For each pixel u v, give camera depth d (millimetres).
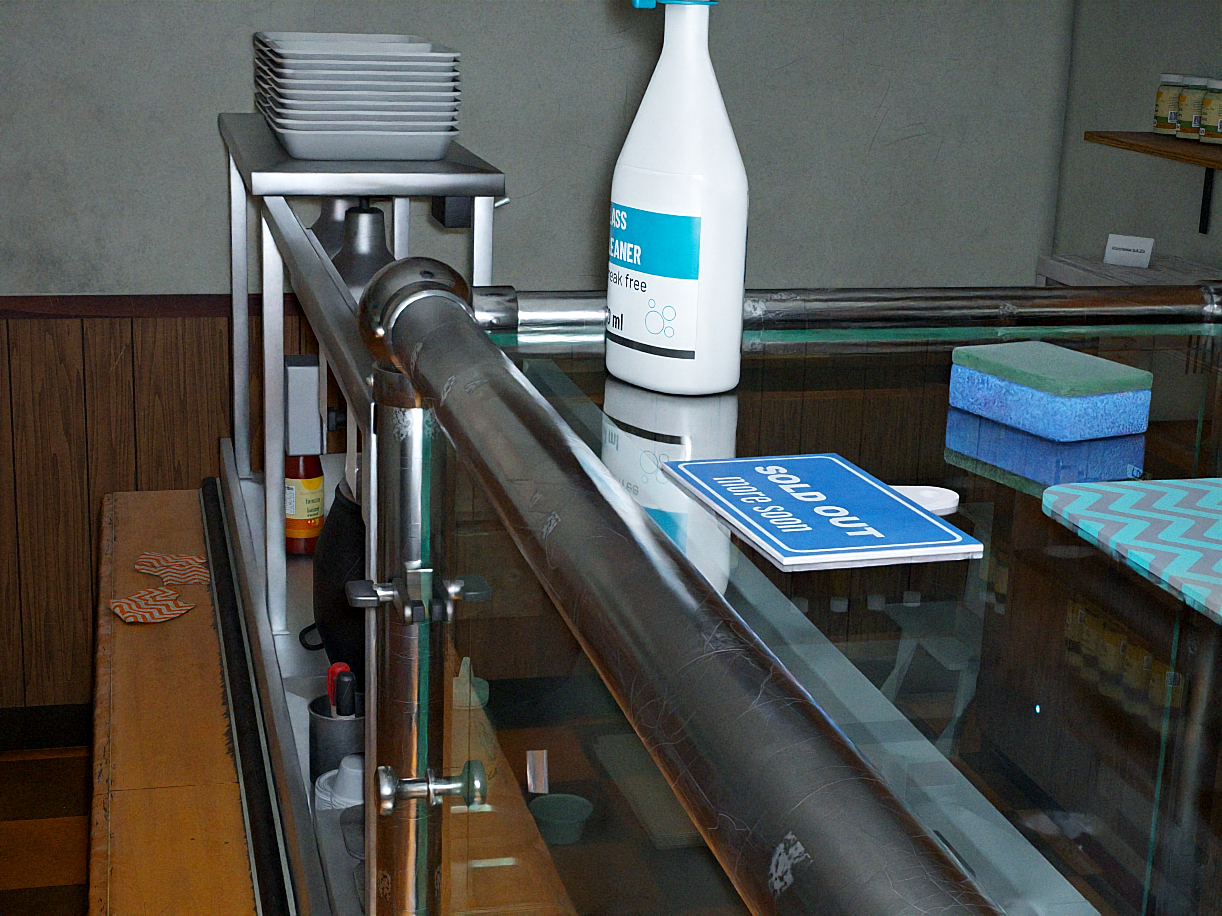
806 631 726
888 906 442
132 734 2239
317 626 2272
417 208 4201
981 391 1034
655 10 4214
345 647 2213
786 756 519
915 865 455
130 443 4185
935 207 4488
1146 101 4143
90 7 3936
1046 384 988
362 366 1436
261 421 4241
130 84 3994
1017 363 1020
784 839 487
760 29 4280
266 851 1919
